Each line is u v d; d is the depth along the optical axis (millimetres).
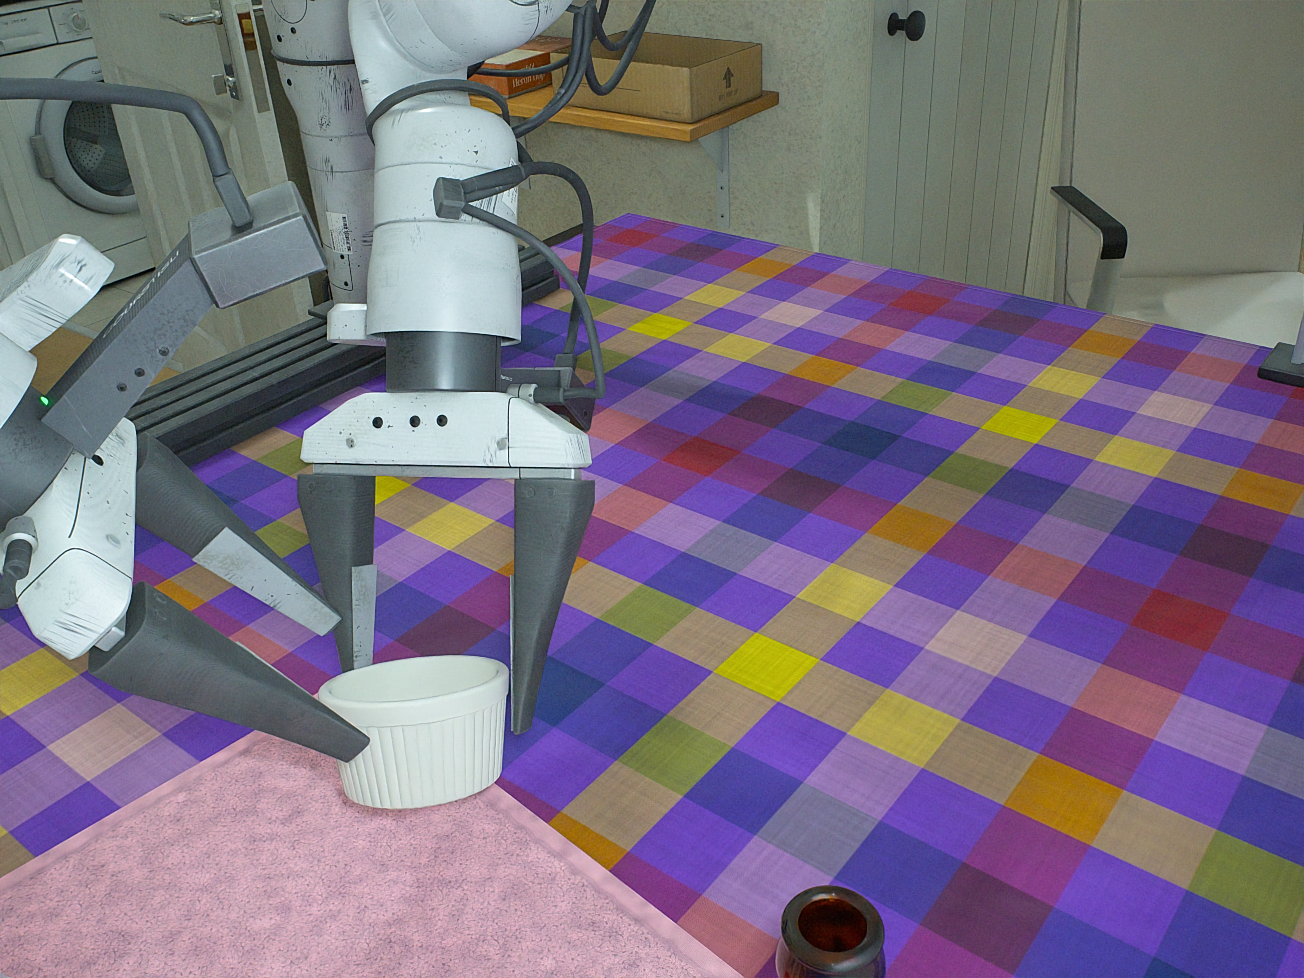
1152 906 570
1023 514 865
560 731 693
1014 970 543
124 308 440
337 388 1081
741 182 1784
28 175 3362
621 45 716
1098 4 2015
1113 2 2019
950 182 2079
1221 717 677
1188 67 2076
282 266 423
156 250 2779
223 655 442
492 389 578
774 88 1680
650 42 1732
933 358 1094
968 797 634
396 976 552
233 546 540
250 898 595
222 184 411
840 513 878
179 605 440
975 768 652
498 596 810
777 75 1668
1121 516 857
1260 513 851
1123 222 2155
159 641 415
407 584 827
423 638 774
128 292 3703
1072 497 881
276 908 589
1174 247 2185
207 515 530
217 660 437
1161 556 812
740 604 789
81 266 429
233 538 538
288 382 1036
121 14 2366
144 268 3815
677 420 1014
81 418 434
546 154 1993
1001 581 797
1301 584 778
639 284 1284
